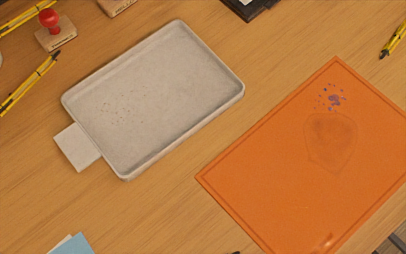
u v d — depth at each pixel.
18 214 0.650
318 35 0.755
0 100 0.722
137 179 0.666
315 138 0.680
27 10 0.775
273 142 0.679
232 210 0.641
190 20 0.772
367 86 0.711
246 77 0.727
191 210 0.647
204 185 0.656
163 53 0.745
